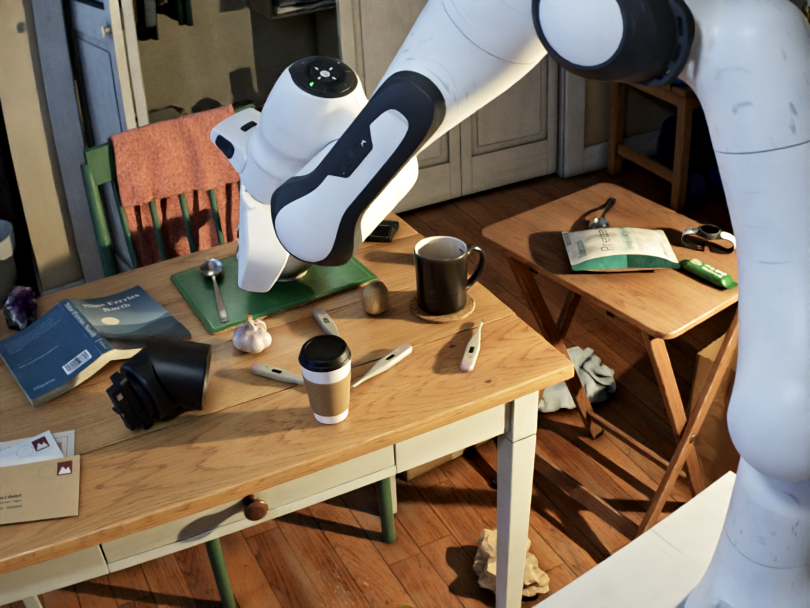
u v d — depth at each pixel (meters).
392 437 1.177
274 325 1.398
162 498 1.079
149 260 1.929
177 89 3.506
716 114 0.618
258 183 0.999
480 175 3.435
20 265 3.094
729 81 0.594
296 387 1.261
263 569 1.939
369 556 1.962
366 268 1.520
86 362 1.285
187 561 1.963
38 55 2.458
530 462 1.386
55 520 1.046
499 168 3.460
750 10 0.575
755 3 0.578
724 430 1.948
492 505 2.078
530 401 1.319
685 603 0.892
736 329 1.678
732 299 1.545
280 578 1.915
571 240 1.688
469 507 2.077
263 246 1.026
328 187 0.846
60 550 1.019
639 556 0.959
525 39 0.719
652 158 3.726
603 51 0.594
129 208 1.845
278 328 1.390
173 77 3.474
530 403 1.321
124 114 2.313
